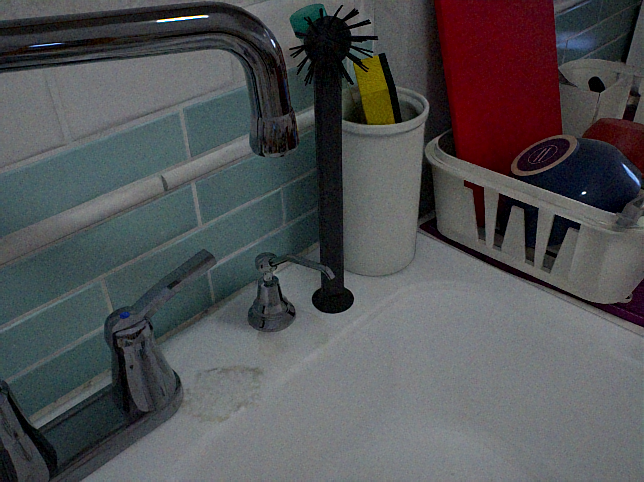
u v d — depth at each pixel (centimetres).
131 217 51.7
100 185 48.5
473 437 68.7
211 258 48.5
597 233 56.7
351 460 64.6
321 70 46.7
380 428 67.1
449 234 70.8
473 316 63.5
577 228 60.8
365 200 58.4
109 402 48.7
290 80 58.6
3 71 29.2
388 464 66.6
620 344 55.3
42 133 43.5
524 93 72.0
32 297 48.1
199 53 50.2
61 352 52.1
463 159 65.9
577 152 62.2
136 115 48.2
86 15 29.3
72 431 46.6
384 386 65.3
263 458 54.0
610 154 62.2
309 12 51.1
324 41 45.7
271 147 34.8
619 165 61.4
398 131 54.2
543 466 64.2
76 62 29.8
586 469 61.0
